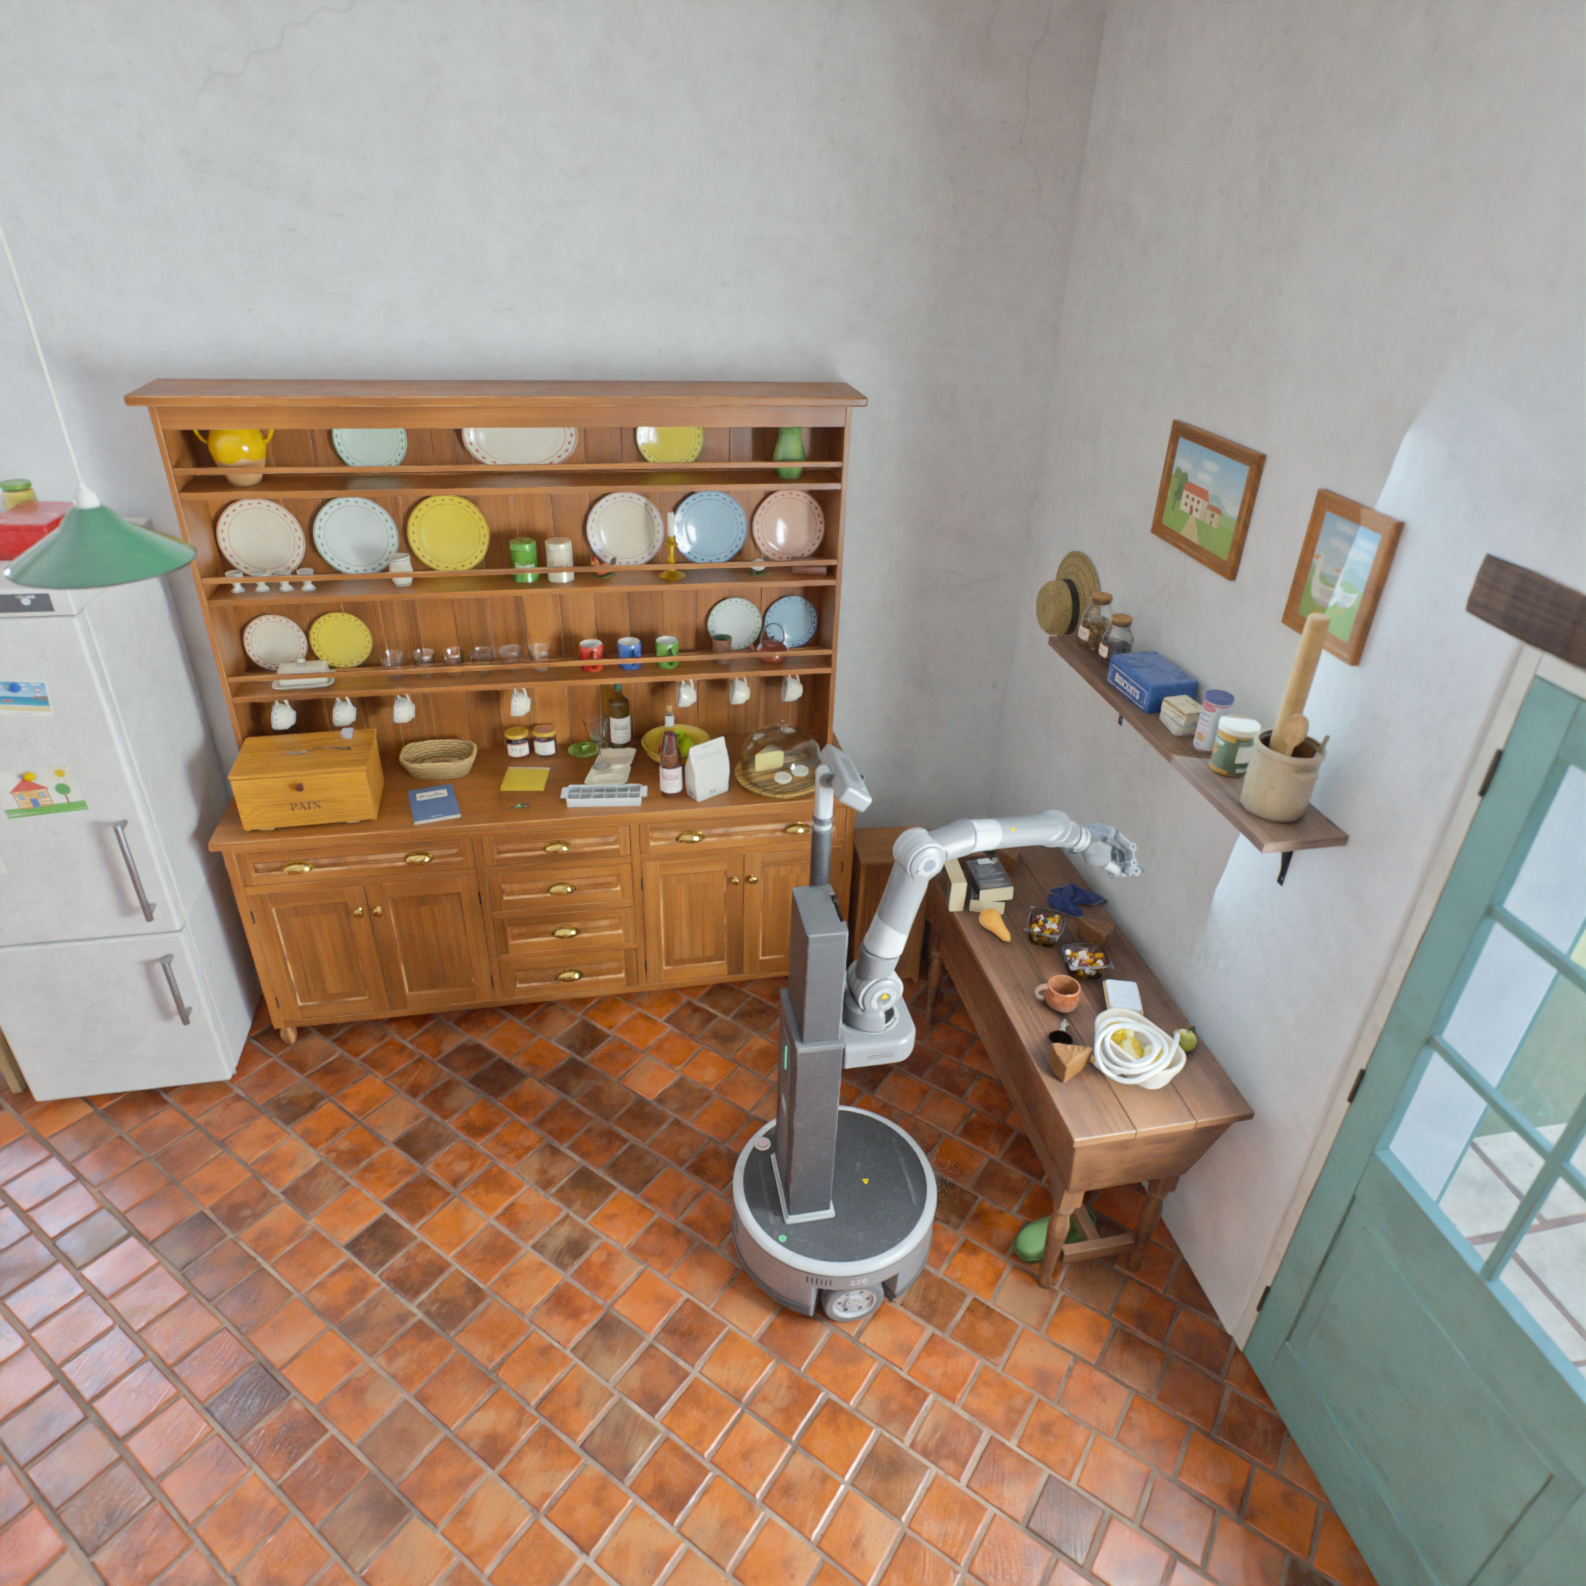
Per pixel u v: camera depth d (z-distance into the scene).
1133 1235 3.193
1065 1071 2.637
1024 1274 3.062
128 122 2.742
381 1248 3.044
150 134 2.764
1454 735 2.013
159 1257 2.991
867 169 3.163
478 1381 2.721
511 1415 2.649
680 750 3.750
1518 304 1.813
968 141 3.181
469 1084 3.615
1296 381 2.385
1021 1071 2.952
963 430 3.637
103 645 2.815
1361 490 2.210
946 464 3.686
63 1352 2.741
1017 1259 3.106
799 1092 2.638
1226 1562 2.432
